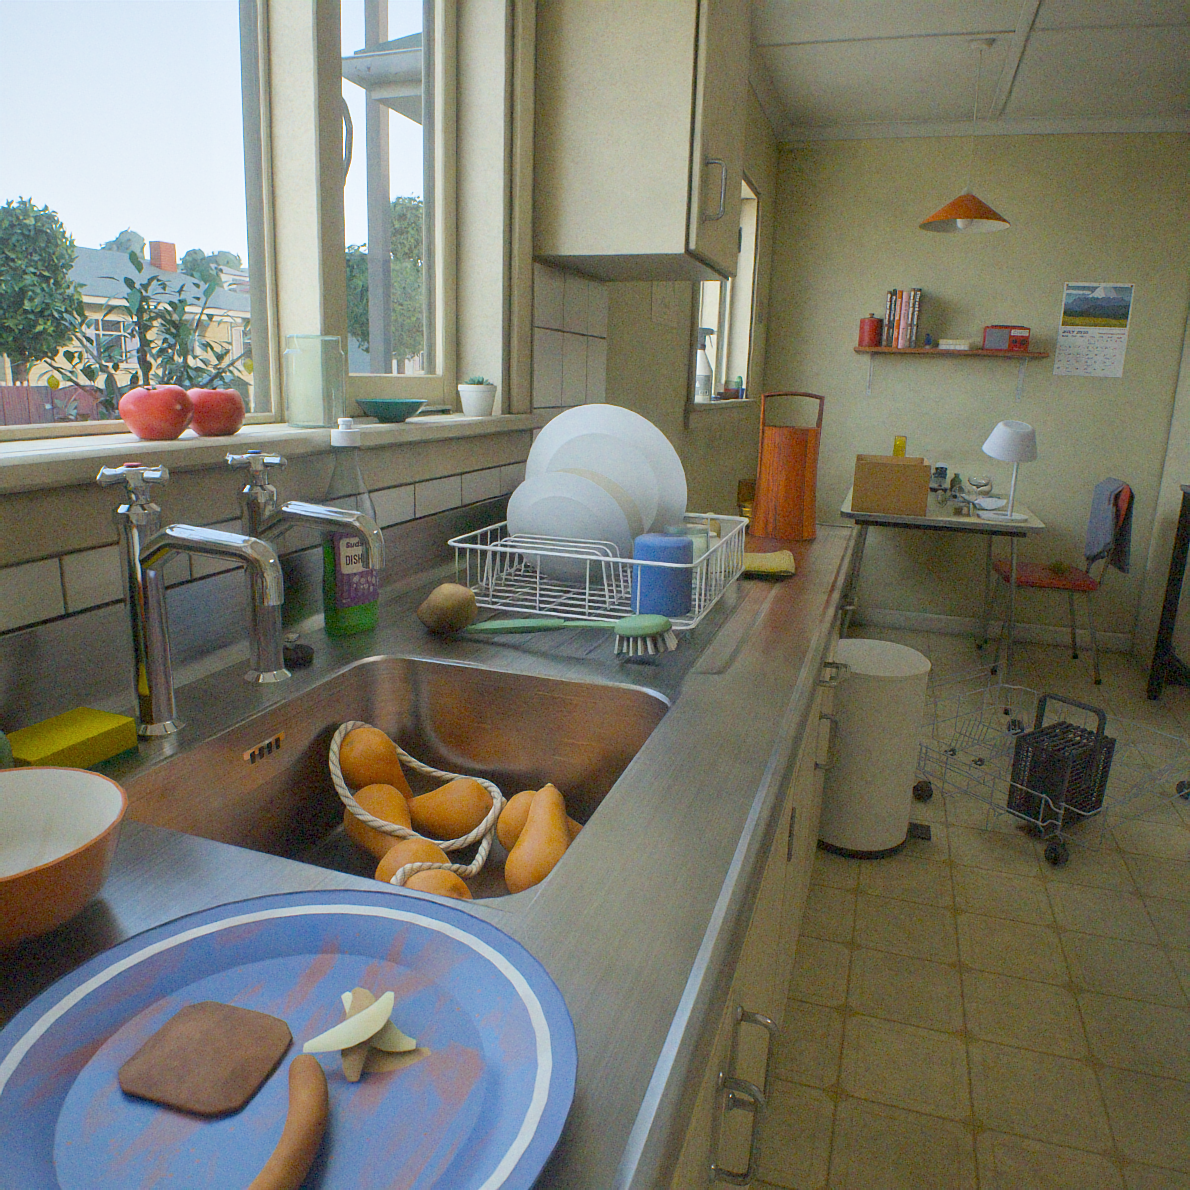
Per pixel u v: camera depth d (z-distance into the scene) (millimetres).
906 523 3419
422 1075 390
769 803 662
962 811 2609
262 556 681
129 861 561
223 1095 367
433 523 1372
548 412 1789
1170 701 3598
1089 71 3271
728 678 953
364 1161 344
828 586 1404
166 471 740
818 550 1709
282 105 1077
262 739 826
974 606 4473
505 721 973
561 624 1053
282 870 559
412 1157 346
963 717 3367
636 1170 346
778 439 1786
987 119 3928
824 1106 1511
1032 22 2862
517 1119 353
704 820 642
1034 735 2461
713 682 939
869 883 2217
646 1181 341
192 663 907
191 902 520
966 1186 1352
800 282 4397
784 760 739
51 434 847
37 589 734
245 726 803
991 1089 1551
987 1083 1565
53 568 747
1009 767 2925
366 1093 378
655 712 907
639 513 1264
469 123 1499
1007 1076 1582
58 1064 374
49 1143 339
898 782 2294
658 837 616
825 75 3491
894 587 4580
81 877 464
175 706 766
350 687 960
